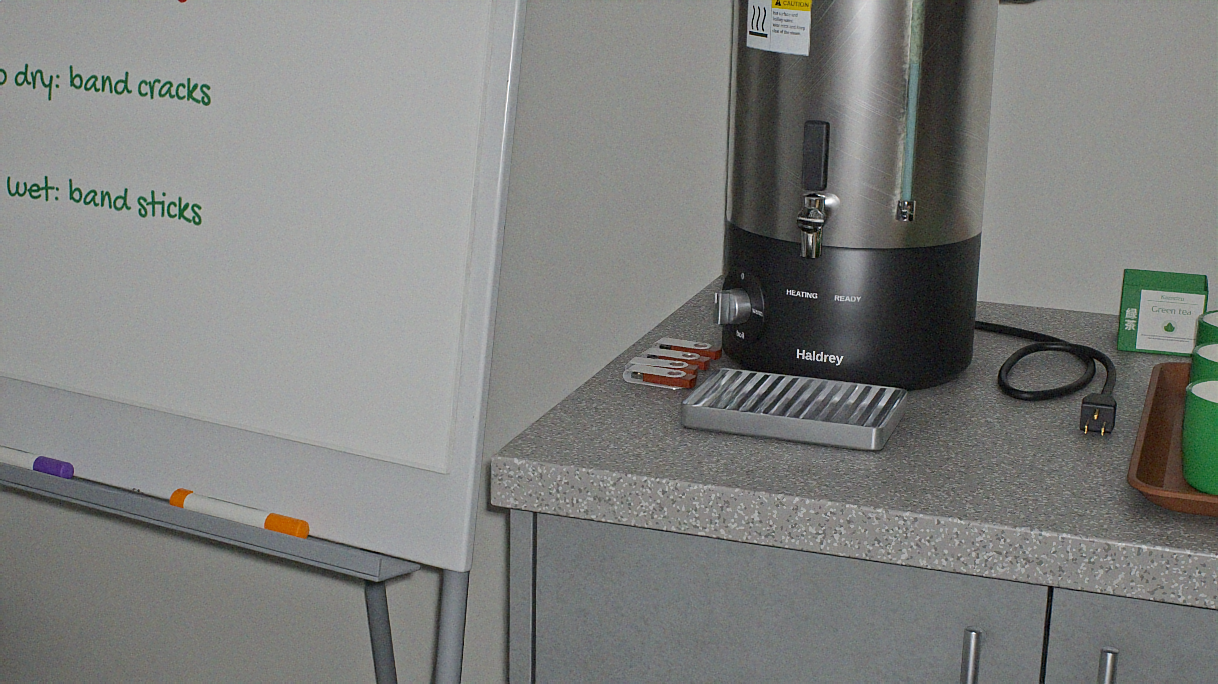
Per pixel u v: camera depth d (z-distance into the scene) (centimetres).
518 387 207.9
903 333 154.2
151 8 163.1
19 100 171.3
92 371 168.8
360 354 154.5
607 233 199.8
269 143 157.7
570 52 196.1
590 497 136.9
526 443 141.7
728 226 161.3
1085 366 164.7
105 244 167.2
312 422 157.2
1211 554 122.9
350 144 153.7
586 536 142.4
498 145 147.9
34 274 171.6
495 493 139.5
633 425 146.4
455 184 149.1
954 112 150.8
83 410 170.8
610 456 139.2
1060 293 185.4
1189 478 131.1
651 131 195.3
